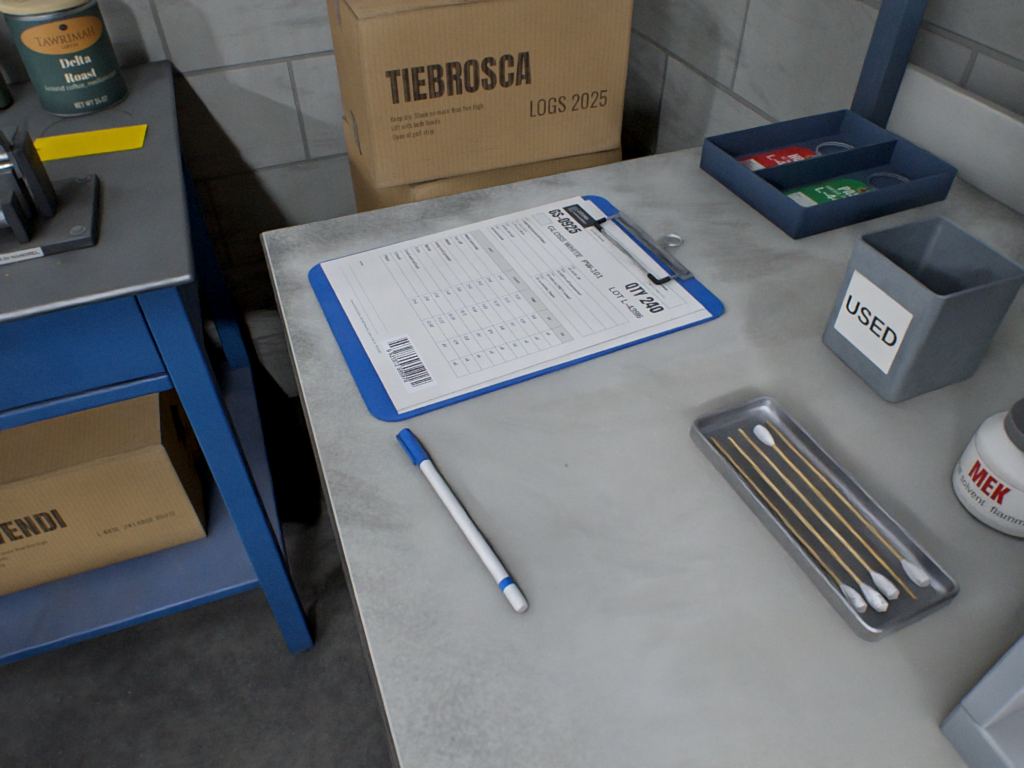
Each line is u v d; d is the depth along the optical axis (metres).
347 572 0.457
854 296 0.556
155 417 1.190
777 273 0.679
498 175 1.189
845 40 0.954
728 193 0.788
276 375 1.807
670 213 0.760
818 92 1.022
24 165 0.801
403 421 0.549
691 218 0.752
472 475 0.510
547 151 1.161
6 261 0.802
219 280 1.496
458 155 1.117
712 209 0.765
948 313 0.498
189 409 0.921
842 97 0.984
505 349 0.601
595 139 1.174
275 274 0.692
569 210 0.759
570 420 0.547
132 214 0.878
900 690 0.395
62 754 1.236
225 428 0.960
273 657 1.361
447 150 1.106
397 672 0.408
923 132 0.835
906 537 0.450
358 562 0.461
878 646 0.413
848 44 0.951
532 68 1.065
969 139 0.783
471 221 0.755
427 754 0.376
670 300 0.645
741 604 0.435
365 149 1.124
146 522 1.243
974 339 0.533
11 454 1.137
